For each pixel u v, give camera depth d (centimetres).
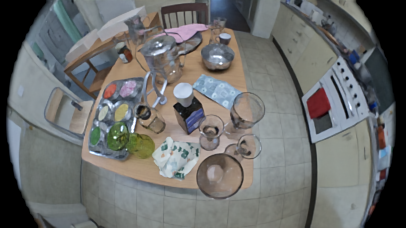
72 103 68.9
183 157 31.4
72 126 74.5
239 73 47.9
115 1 73.3
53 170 51.1
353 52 30.7
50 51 78.3
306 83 104.9
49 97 46.1
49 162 47.7
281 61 155.6
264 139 110.8
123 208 86.2
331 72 61.2
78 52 68.2
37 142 33.7
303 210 74.7
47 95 45.7
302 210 75.1
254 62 152.3
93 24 80.3
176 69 42.1
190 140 37.9
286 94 130.6
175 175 32.7
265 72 144.7
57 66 122.3
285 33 125.2
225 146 36.8
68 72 75.5
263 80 139.1
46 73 37.3
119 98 45.6
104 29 62.4
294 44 112.3
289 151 103.9
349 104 41.6
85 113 78.9
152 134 39.1
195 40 58.6
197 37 59.9
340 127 55.3
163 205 90.3
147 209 87.9
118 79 50.6
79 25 110.1
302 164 96.7
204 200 92.1
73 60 72.7
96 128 37.1
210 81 43.5
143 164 35.2
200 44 56.9
